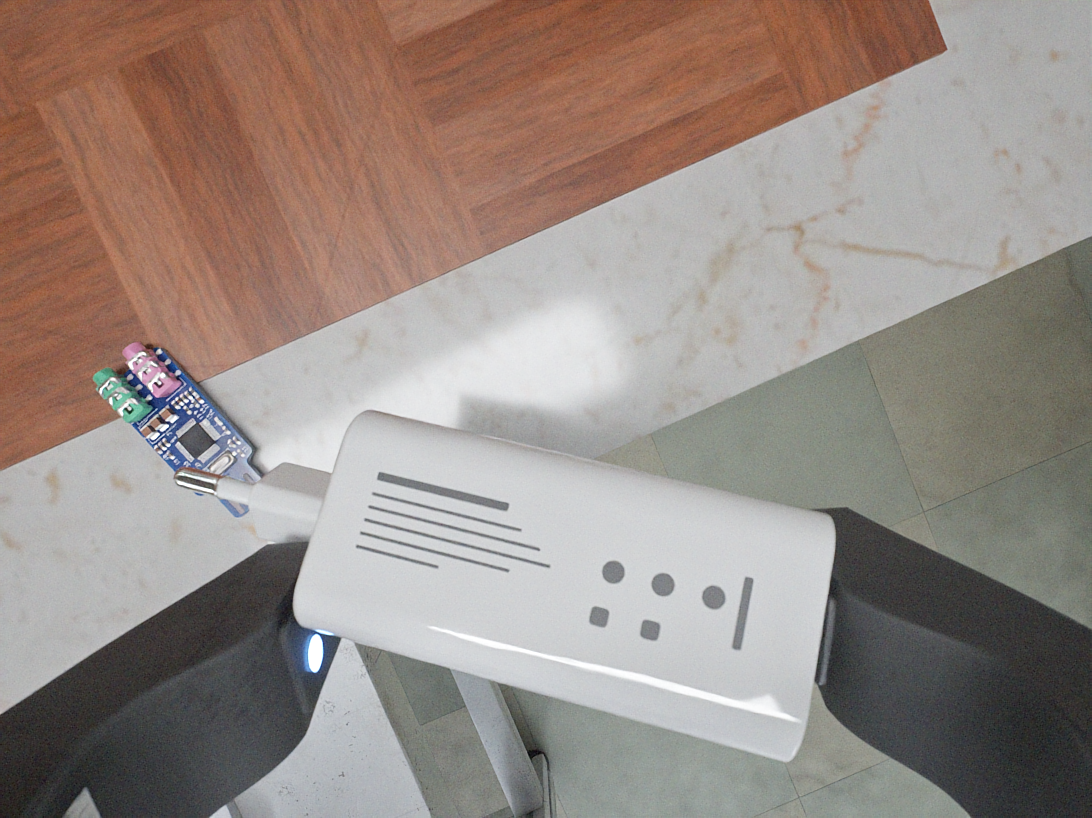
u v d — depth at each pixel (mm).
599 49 181
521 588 89
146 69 177
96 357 180
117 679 82
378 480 94
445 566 91
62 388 181
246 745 91
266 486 113
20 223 178
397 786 454
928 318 927
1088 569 957
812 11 182
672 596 87
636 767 949
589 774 947
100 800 75
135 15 176
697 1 181
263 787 450
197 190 179
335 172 180
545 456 95
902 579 87
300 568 101
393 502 93
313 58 178
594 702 87
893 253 189
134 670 83
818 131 186
